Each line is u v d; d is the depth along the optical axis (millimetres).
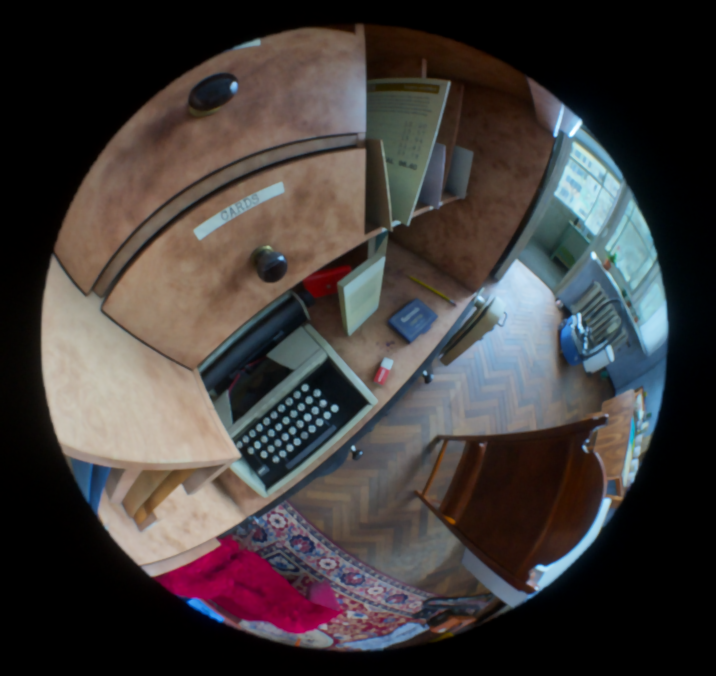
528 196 201
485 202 295
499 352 1205
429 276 536
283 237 118
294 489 310
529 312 1381
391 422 1031
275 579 317
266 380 343
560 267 1851
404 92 79
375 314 474
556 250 1731
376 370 409
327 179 104
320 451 304
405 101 90
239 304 127
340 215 139
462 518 366
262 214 93
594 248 680
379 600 359
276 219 103
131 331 61
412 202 184
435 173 182
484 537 218
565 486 111
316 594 320
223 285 106
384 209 174
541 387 1043
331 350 338
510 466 327
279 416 315
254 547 589
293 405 339
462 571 429
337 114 63
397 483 860
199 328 109
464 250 436
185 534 89
